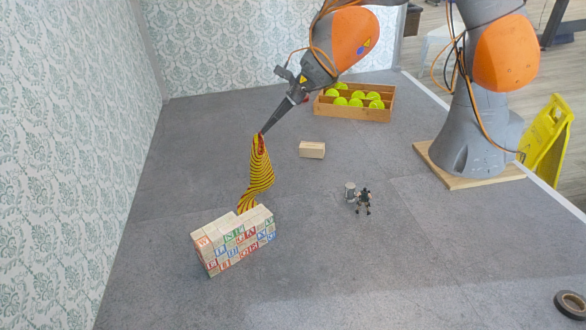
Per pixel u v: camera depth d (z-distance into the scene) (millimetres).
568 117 1633
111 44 1168
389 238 927
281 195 1100
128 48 1337
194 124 1529
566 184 2122
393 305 772
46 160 708
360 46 783
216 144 1380
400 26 1722
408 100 1566
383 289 806
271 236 945
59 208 725
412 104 1532
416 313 754
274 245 936
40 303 626
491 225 939
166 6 1515
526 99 3018
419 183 1099
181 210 1077
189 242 967
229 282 851
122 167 1088
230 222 853
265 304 796
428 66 3438
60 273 695
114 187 1007
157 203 1113
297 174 1183
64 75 832
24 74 684
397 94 1624
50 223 688
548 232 907
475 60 897
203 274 876
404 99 1577
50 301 653
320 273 853
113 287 866
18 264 587
